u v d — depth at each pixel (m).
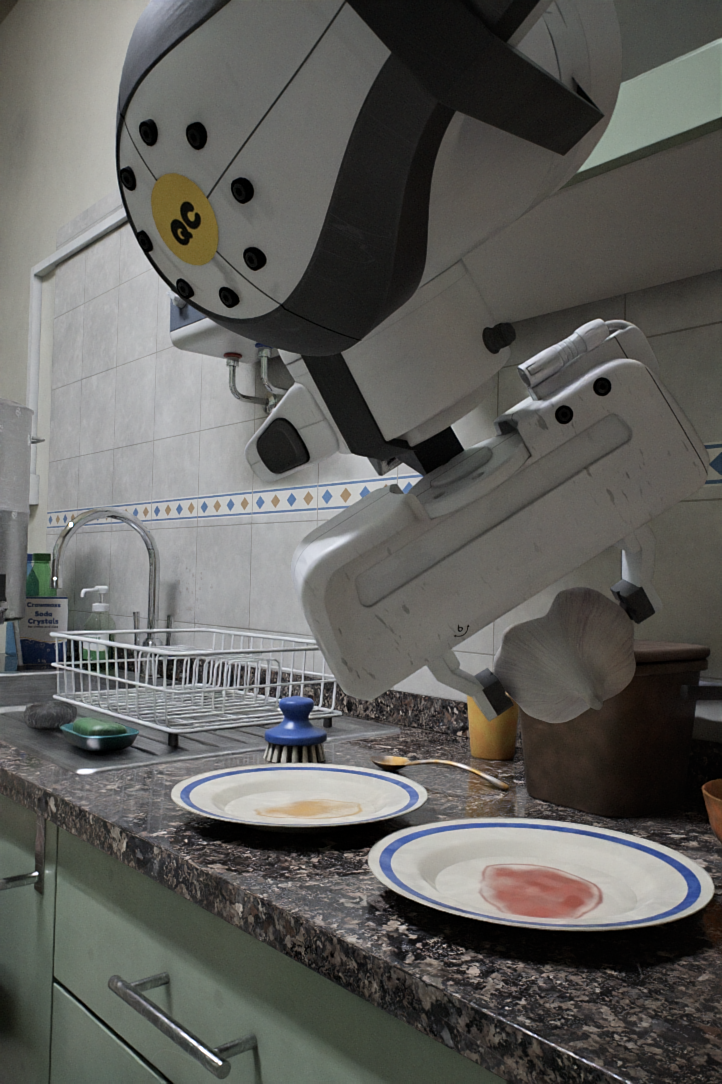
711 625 0.991
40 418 2.532
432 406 0.353
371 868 0.619
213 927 0.691
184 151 0.218
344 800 0.873
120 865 0.812
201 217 0.224
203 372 1.842
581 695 0.396
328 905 0.603
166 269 0.248
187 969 0.718
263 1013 0.638
